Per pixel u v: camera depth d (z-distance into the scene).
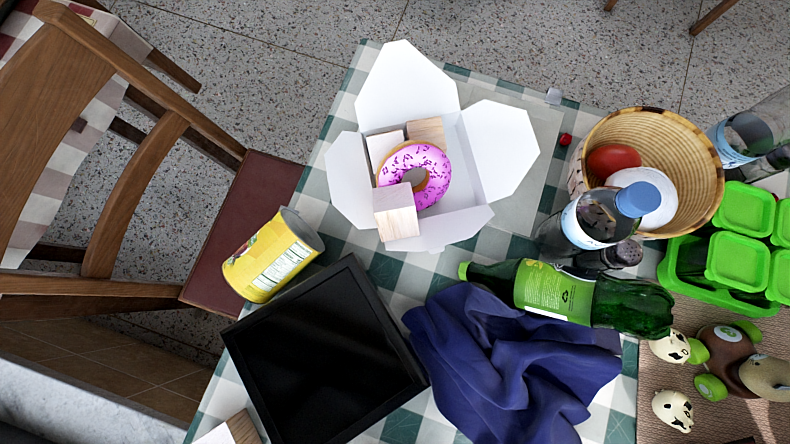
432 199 0.470
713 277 0.400
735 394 0.418
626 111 0.431
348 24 1.455
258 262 0.403
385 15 1.464
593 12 1.463
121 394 0.831
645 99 1.372
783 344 0.454
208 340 1.178
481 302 0.430
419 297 0.471
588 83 1.389
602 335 0.457
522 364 0.398
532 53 1.421
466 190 0.503
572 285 0.364
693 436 0.430
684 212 0.438
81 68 0.504
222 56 1.423
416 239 0.426
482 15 1.463
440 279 0.477
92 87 0.526
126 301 0.848
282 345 0.390
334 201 0.434
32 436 0.649
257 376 0.383
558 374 0.447
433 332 0.433
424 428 0.436
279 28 1.452
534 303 0.387
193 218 1.273
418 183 0.506
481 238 0.489
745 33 1.436
